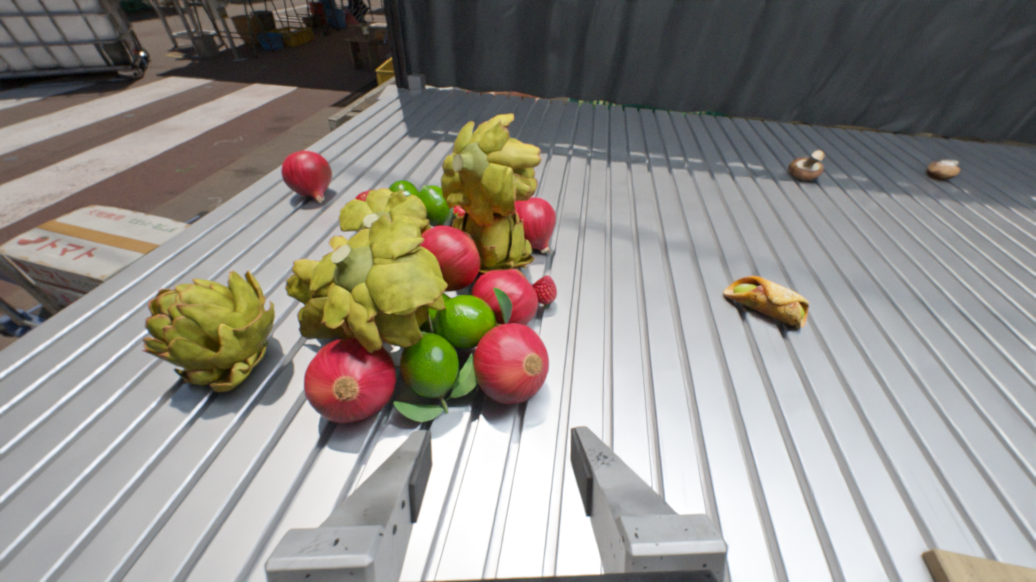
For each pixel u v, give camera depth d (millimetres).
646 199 690
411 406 348
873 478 333
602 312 471
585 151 840
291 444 334
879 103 1002
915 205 715
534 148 393
